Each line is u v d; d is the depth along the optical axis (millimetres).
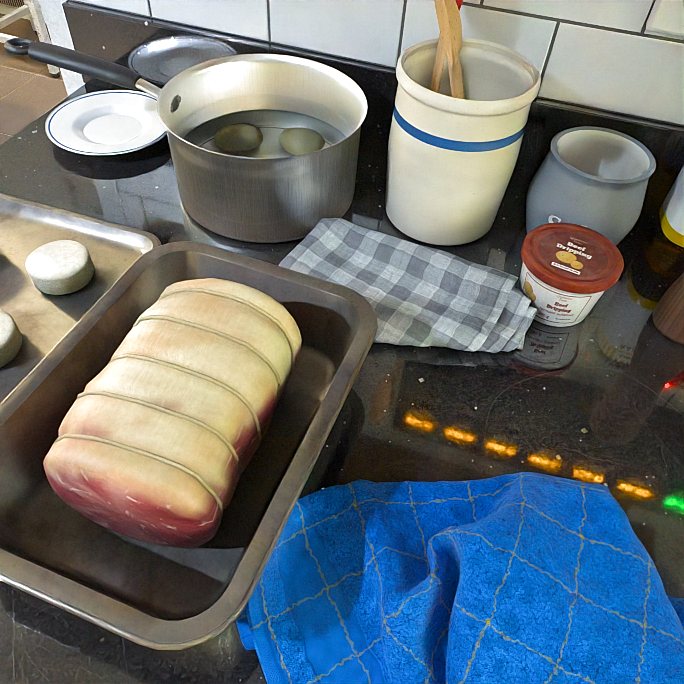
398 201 627
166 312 426
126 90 792
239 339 419
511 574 364
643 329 578
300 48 707
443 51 587
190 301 430
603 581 381
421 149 566
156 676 369
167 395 385
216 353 407
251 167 558
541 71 637
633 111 634
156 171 708
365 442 482
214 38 721
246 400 405
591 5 581
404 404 508
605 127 645
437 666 372
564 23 599
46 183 682
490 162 566
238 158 548
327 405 424
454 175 570
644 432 501
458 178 572
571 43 609
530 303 569
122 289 489
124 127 755
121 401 381
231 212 602
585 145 630
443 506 438
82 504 386
